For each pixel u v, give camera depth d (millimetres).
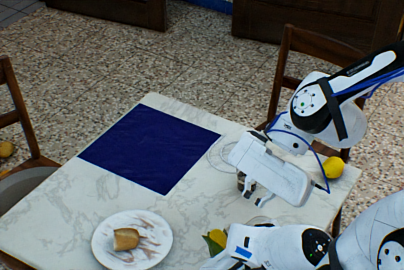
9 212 1567
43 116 3063
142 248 1468
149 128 1823
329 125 1200
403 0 3159
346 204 2611
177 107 1904
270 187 1339
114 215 1532
